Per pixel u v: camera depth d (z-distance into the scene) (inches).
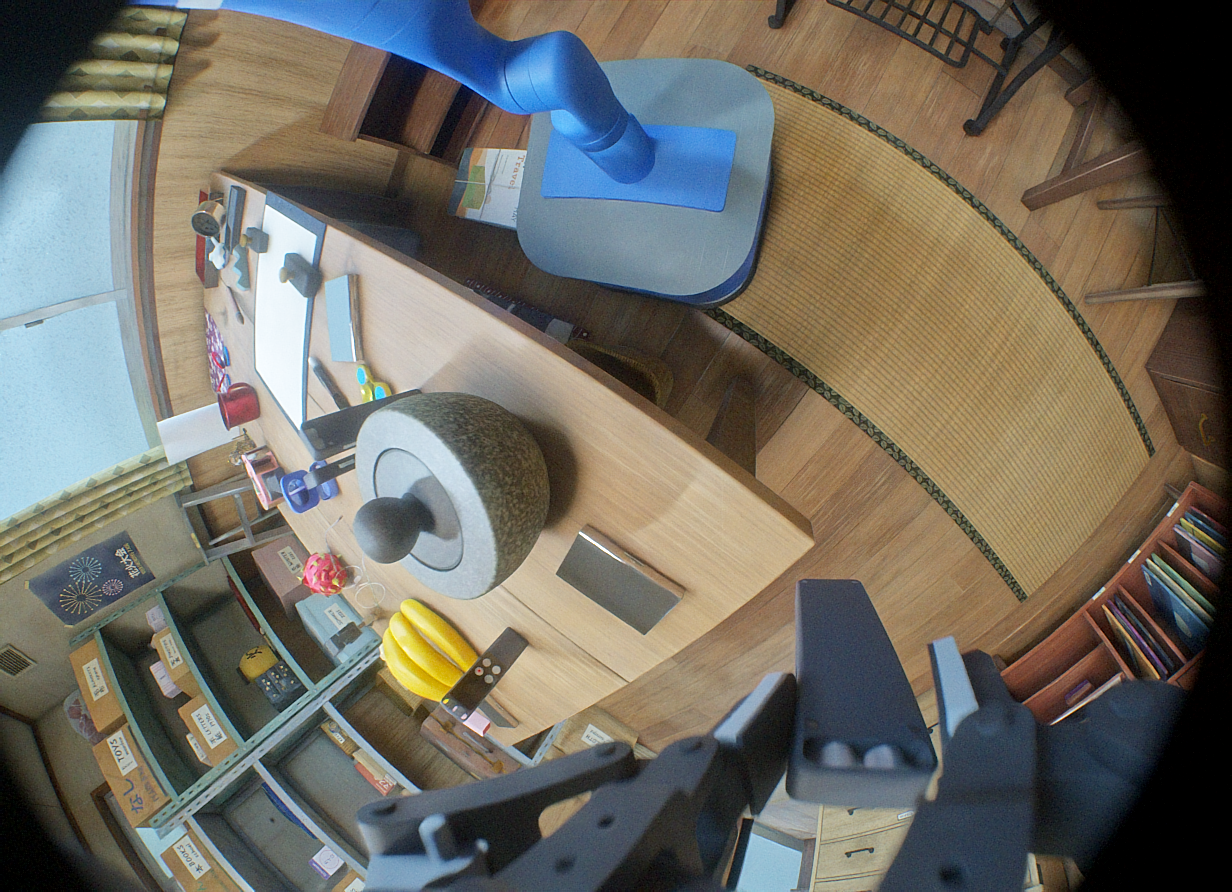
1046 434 17.68
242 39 10.17
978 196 14.66
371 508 7.43
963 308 19.58
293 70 17.09
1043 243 12.34
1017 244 14.09
